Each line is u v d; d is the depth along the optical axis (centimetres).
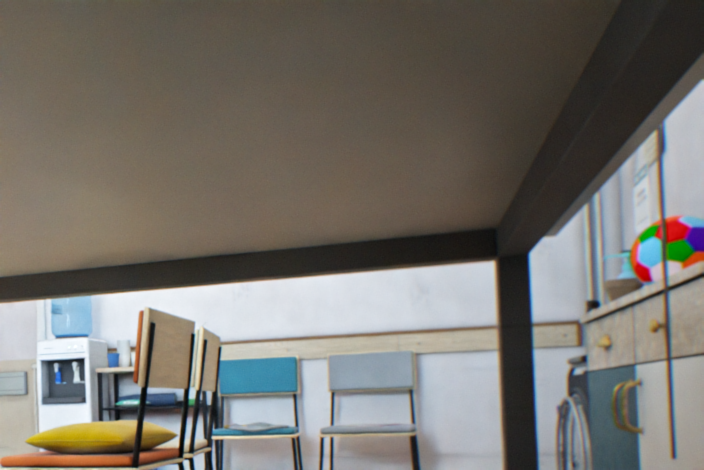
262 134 87.7
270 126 85.2
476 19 62.6
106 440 212.4
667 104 76.0
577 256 393.9
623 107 68.7
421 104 80.2
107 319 479.1
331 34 64.4
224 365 442.5
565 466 350.2
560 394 396.0
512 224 120.2
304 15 61.1
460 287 412.1
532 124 87.2
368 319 427.6
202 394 426.8
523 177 108.2
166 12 59.9
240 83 73.6
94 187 106.5
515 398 138.8
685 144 300.4
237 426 408.6
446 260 142.9
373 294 426.8
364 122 84.9
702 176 285.4
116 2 58.2
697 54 58.3
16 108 78.0
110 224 128.1
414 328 419.6
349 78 73.2
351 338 429.0
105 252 150.8
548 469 397.6
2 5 58.2
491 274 407.1
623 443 236.1
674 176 313.2
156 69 70.0
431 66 71.2
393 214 127.3
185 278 159.8
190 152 93.1
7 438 669.9
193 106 78.9
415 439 406.5
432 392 416.3
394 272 423.2
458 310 412.3
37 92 74.2
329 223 132.3
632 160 365.9
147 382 206.4
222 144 90.6
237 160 96.7
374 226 135.6
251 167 99.7
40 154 92.1
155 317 209.3
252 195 113.1
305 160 97.6
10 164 95.5
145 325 204.6
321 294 436.1
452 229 140.0
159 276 161.7
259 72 71.3
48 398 451.9
